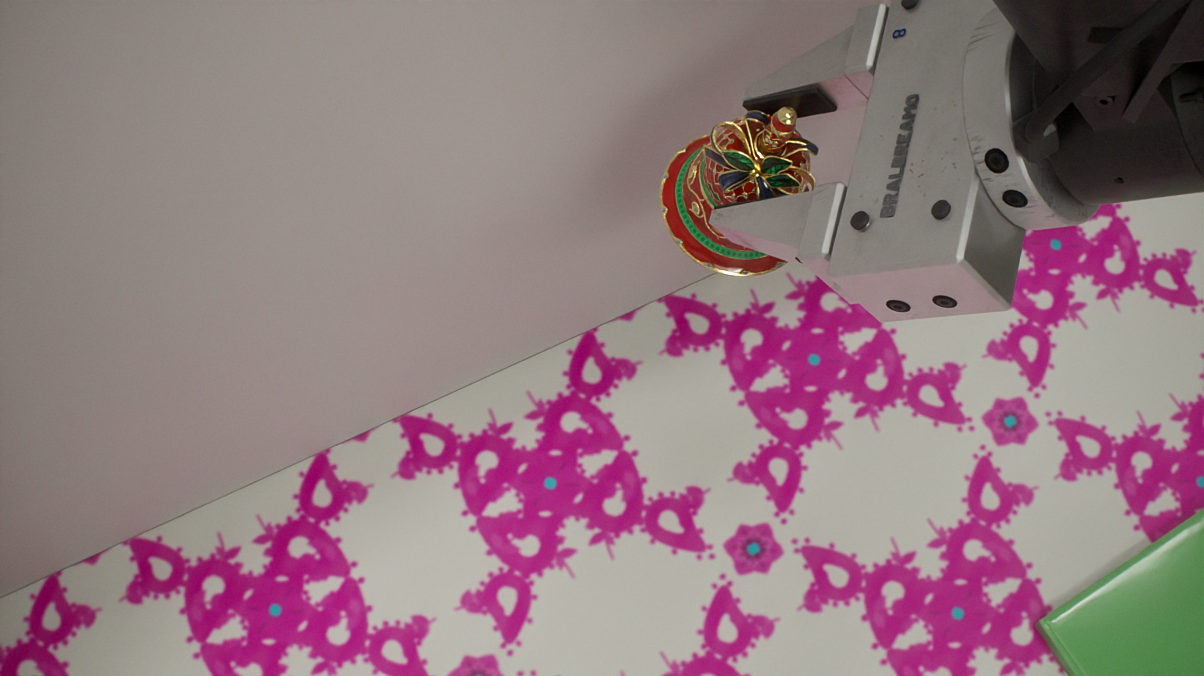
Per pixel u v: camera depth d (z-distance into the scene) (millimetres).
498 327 812
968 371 863
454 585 818
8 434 674
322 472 837
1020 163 508
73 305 615
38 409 668
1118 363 865
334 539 825
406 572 820
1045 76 502
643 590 818
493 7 579
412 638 808
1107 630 804
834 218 556
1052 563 826
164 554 820
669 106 700
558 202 729
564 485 837
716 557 825
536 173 697
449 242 714
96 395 682
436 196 675
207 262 635
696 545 827
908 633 812
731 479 840
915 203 529
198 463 785
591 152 704
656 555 825
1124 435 851
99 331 640
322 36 547
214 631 807
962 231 512
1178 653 800
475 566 821
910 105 550
